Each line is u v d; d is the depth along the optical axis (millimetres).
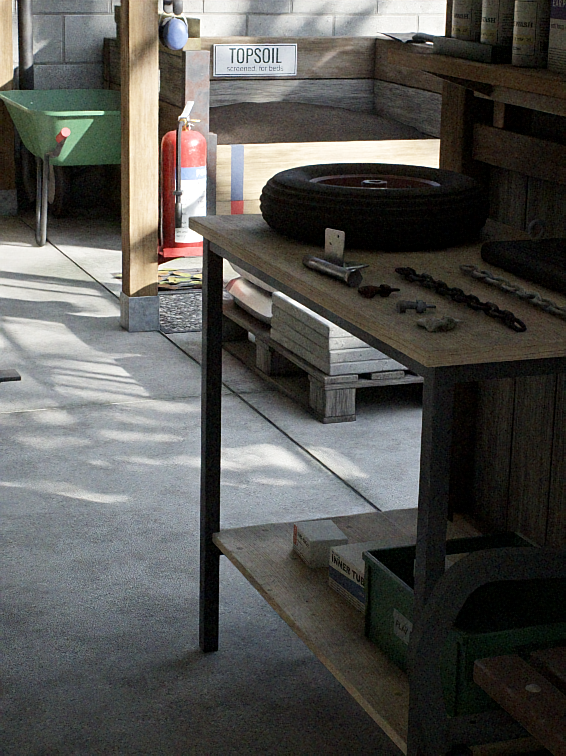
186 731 2779
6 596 3315
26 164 7500
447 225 2626
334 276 2398
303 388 4781
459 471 3282
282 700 2897
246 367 5062
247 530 3037
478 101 3086
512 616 2671
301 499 3912
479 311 2229
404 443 4353
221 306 2912
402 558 2595
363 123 7481
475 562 1904
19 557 3518
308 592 2762
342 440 4366
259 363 4972
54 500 3868
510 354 2060
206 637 3073
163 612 3255
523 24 2699
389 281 2404
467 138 3098
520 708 1963
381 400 4742
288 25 7950
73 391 4764
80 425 4445
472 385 3241
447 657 2327
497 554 1915
